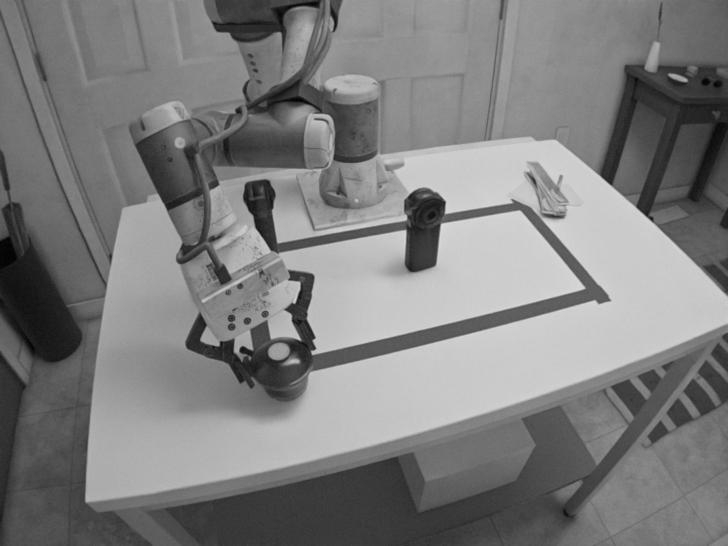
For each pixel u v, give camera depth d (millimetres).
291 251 762
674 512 1179
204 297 443
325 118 503
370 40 1445
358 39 1434
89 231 1566
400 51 1496
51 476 1293
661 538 1126
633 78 1746
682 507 1187
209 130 489
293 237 789
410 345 617
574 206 852
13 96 1191
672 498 1213
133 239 796
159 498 476
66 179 1415
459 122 1747
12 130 1254
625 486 1264
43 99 1224
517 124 1815
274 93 502
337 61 1462
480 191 887
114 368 589
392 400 555
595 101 1838
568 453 1129
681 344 605
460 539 1190
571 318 645
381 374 584
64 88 1240
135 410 542
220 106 1458
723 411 1419
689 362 722
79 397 1527
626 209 847
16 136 1271
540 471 1098
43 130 1284
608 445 1374
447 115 1711
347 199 819
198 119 489
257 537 993
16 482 1262
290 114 501
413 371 586
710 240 2149
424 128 1721
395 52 1494
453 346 614
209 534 1200
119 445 505
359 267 731
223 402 554
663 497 1220
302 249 766
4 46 1090
